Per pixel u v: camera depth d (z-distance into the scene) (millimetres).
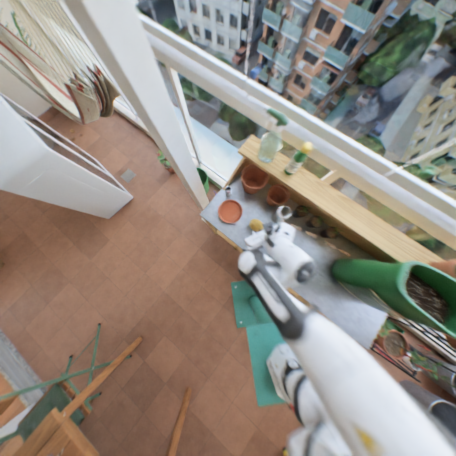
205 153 1836
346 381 190
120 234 1630
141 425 1273
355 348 220
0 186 843
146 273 1540
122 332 1426
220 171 1671
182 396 1314
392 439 149
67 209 1699
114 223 1658
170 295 1492
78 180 1126
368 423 162
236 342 1398
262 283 336
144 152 1848
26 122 973
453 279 421
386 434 152
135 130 1920
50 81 1168
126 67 267
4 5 1327
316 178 610
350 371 195
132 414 1290
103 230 1642
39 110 1849
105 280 1529
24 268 1563
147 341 1408
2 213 1697
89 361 1378
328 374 205
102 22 215
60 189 1075
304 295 689
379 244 551
